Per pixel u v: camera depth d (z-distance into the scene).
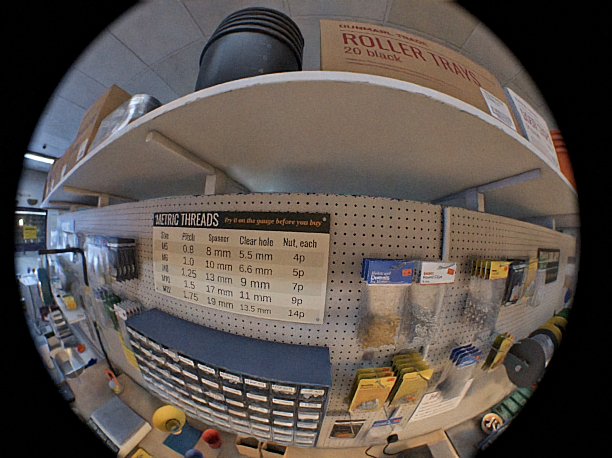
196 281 0.462
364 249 0.412
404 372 0.316
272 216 0.432
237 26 0.180
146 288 0.503
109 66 0.402
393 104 0.174
